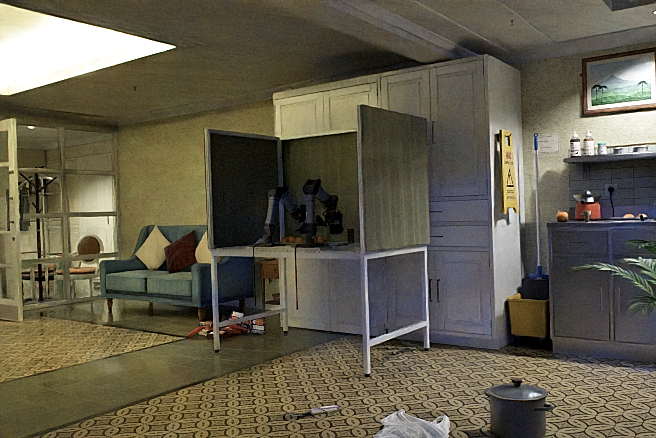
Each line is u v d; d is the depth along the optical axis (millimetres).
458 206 4427
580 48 4538
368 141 3725
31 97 6349
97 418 3115
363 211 3703
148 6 3715
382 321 4837
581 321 4036
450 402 3200
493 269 4284
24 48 5578
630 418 2864
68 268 7380
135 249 7104
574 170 4605
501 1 3621
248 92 6461
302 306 5318
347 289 5031
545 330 4274
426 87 4552
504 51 4715
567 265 4080
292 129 5330
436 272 4546
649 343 3796
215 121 6889
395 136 4002
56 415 3180
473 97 4342
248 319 4798
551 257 4142
